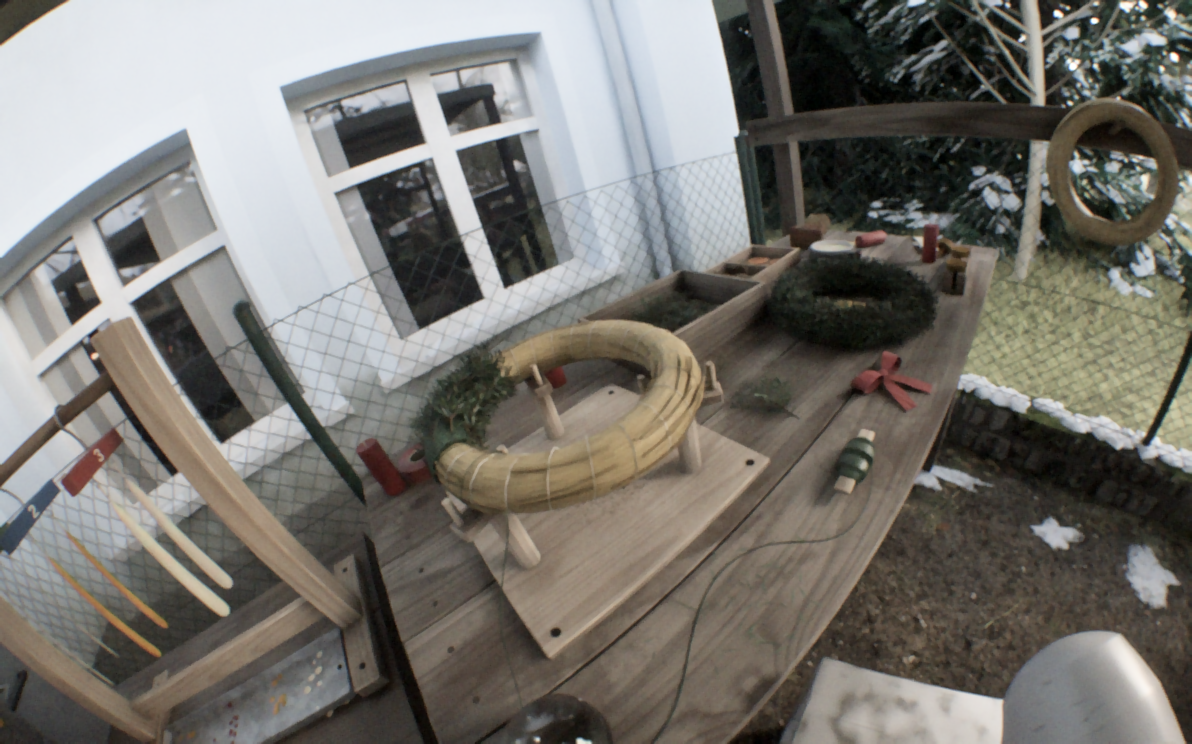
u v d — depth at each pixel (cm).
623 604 34.1
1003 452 105.0
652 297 82.8
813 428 46.6
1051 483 89.7
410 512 52.3
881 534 31.9
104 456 23.9
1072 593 60.9
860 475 36.4
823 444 43.9
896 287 60.2
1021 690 12.2
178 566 28.6
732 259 101.1
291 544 39.6
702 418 54.4
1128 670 7.1
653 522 40.2
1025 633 61.4
